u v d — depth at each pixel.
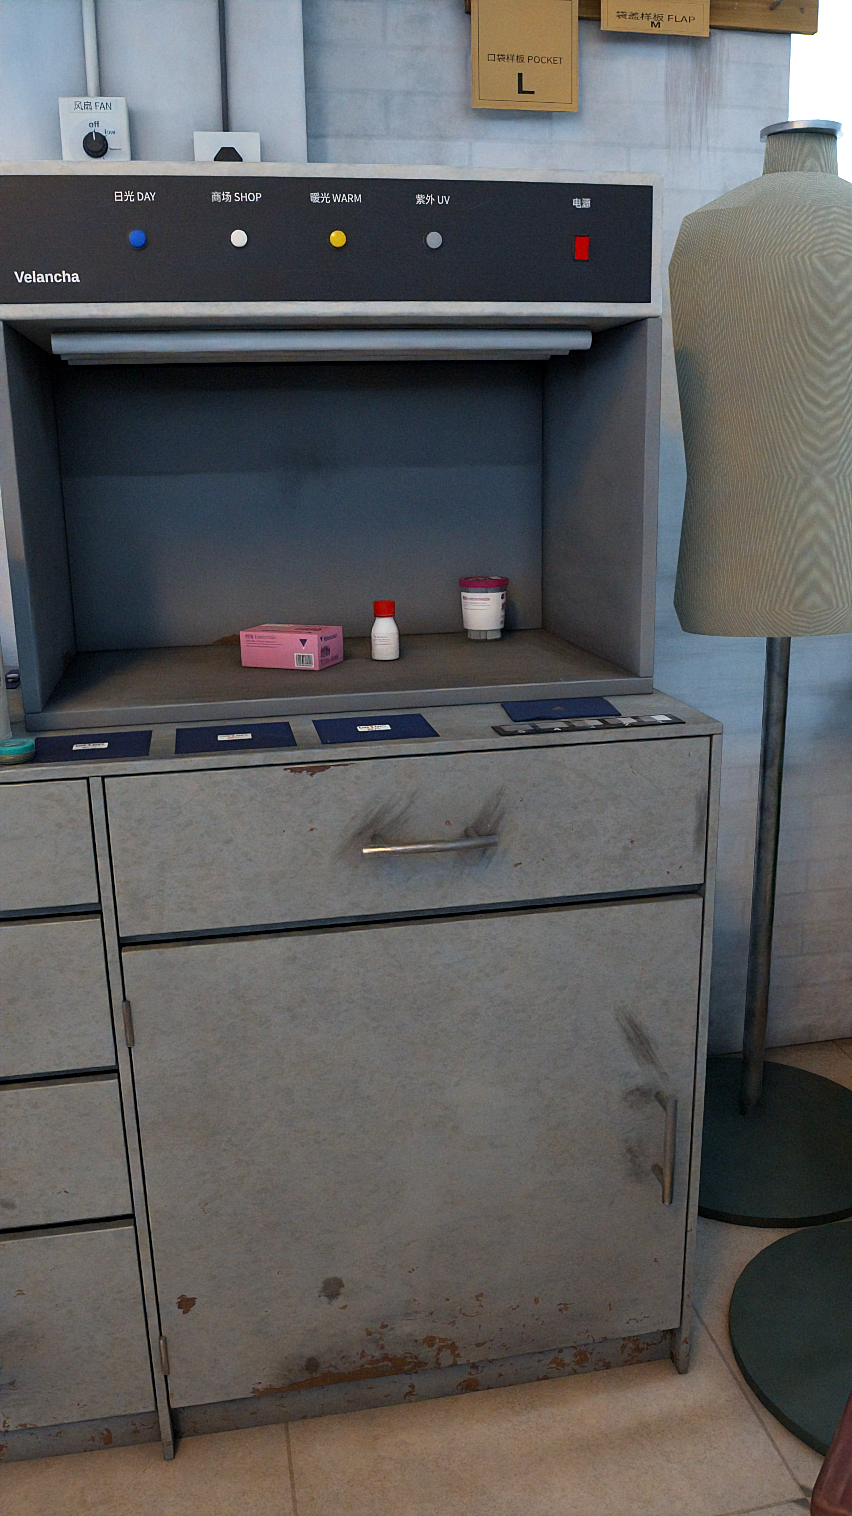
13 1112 1.182
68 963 1.153
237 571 1.640
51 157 1.513
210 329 1.260
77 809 1.117
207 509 1.611
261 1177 1.255
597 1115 1.317
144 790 1.125
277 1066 1.225
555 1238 1.349
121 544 1.600
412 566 1.685
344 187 1.167
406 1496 1.275
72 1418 1.288
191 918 1.166
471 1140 1.293
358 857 1.184
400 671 1.433
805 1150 1.837
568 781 1.207
